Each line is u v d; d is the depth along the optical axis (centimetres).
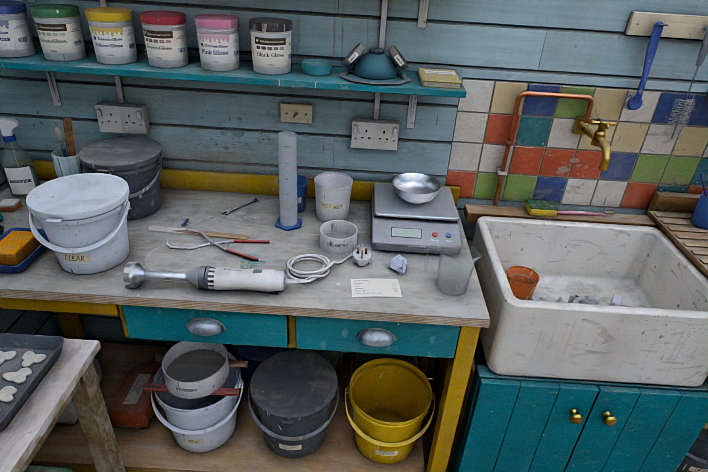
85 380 122.3
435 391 207.1
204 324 125.8
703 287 136.1
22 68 132.7
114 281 125.4
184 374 159.2
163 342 210.4
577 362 132.3
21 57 136.9
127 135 162.9
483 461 151.8
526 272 161.4
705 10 138.8
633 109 147.7
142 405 170.2
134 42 138.1
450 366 135.8
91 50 148.6
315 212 161.7
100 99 157.0
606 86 150.4
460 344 128.7
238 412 180.9
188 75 132.4
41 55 140.0
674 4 138.3
